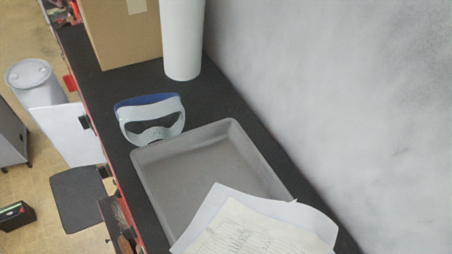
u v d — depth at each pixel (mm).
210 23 602
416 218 334
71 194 2438
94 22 502
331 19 334
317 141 439
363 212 408
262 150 495
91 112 540
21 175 2539
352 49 325
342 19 322
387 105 312
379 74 307
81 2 467
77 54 621
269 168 428
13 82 1983
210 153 488
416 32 260
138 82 578
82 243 2236
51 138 2041
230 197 425
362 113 346
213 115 535
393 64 289
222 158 483
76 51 626
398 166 329
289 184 463
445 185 289
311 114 428
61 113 1842
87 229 2291
